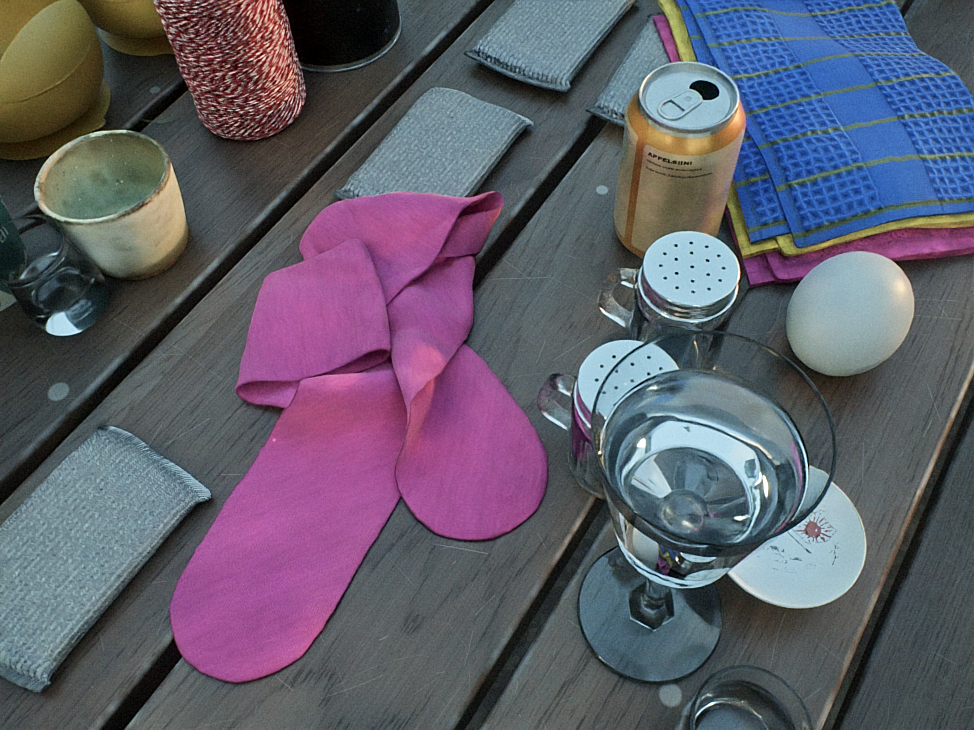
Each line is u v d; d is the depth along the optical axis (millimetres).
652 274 453
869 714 687
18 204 621
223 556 473
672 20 647
